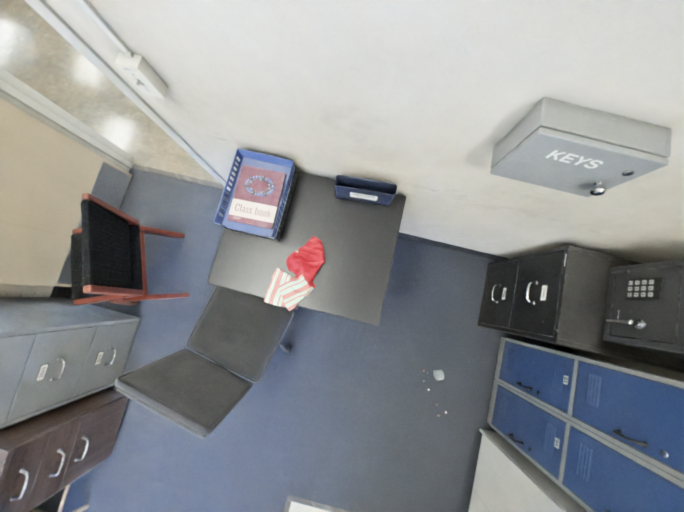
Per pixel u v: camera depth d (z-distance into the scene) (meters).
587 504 1.024
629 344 1.058
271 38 0.598
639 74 0.478
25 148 1.338
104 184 1.807
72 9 0.638
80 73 2.145
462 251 1.938
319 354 1.847
